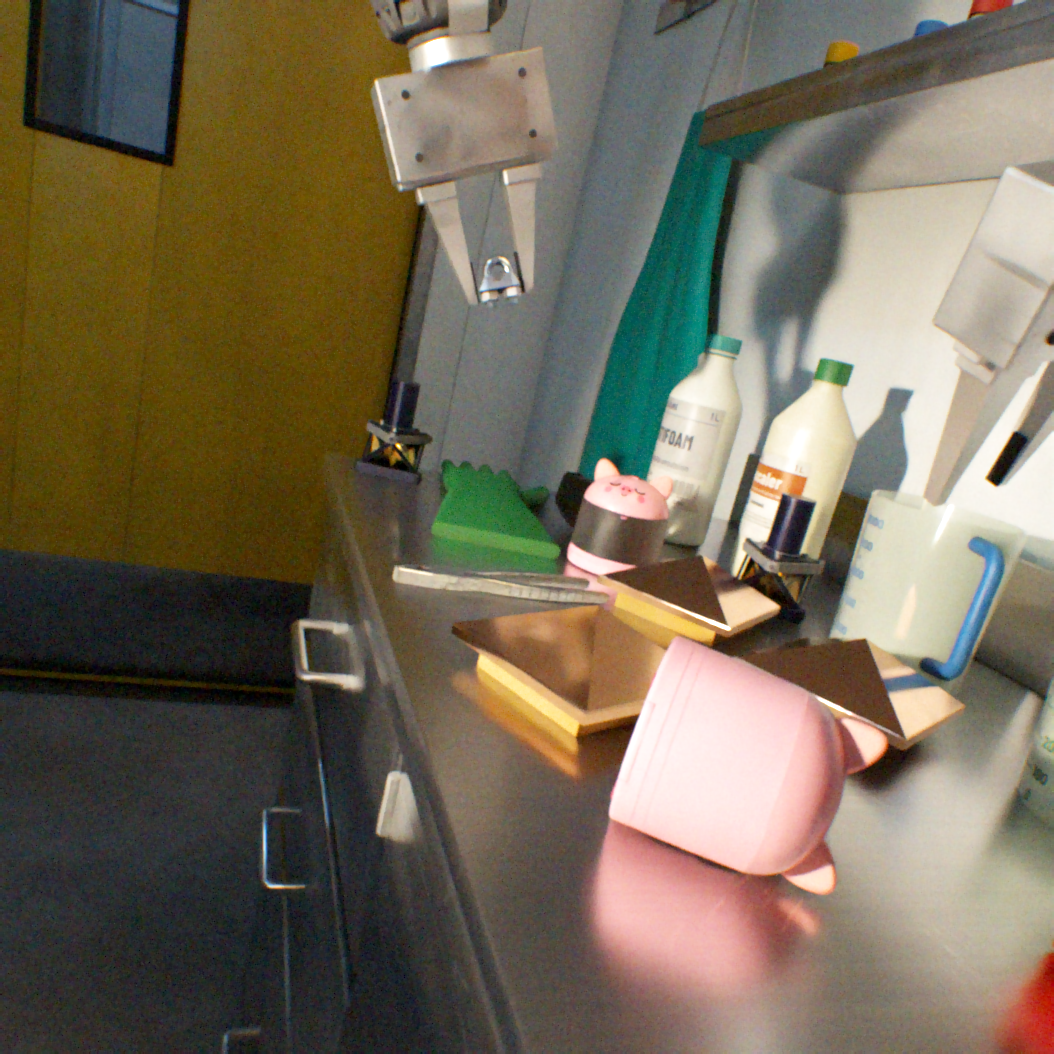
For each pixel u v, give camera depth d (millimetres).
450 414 2134
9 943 1362
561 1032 268
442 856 365
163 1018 1296
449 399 2122
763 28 1366
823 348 1118
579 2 1926
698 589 675
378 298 2057
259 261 1958
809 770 338
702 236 1358
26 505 1980
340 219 1979
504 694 493
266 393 2052
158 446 2021
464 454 2178
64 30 4391
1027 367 387
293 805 971
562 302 2072
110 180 1829
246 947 1461
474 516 828
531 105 651
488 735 441
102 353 1926
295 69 1862
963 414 410
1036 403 442
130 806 1742
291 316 2014
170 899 1526
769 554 785
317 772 829
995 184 895
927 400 940
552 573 758
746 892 363
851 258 1091
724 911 347
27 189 1793
